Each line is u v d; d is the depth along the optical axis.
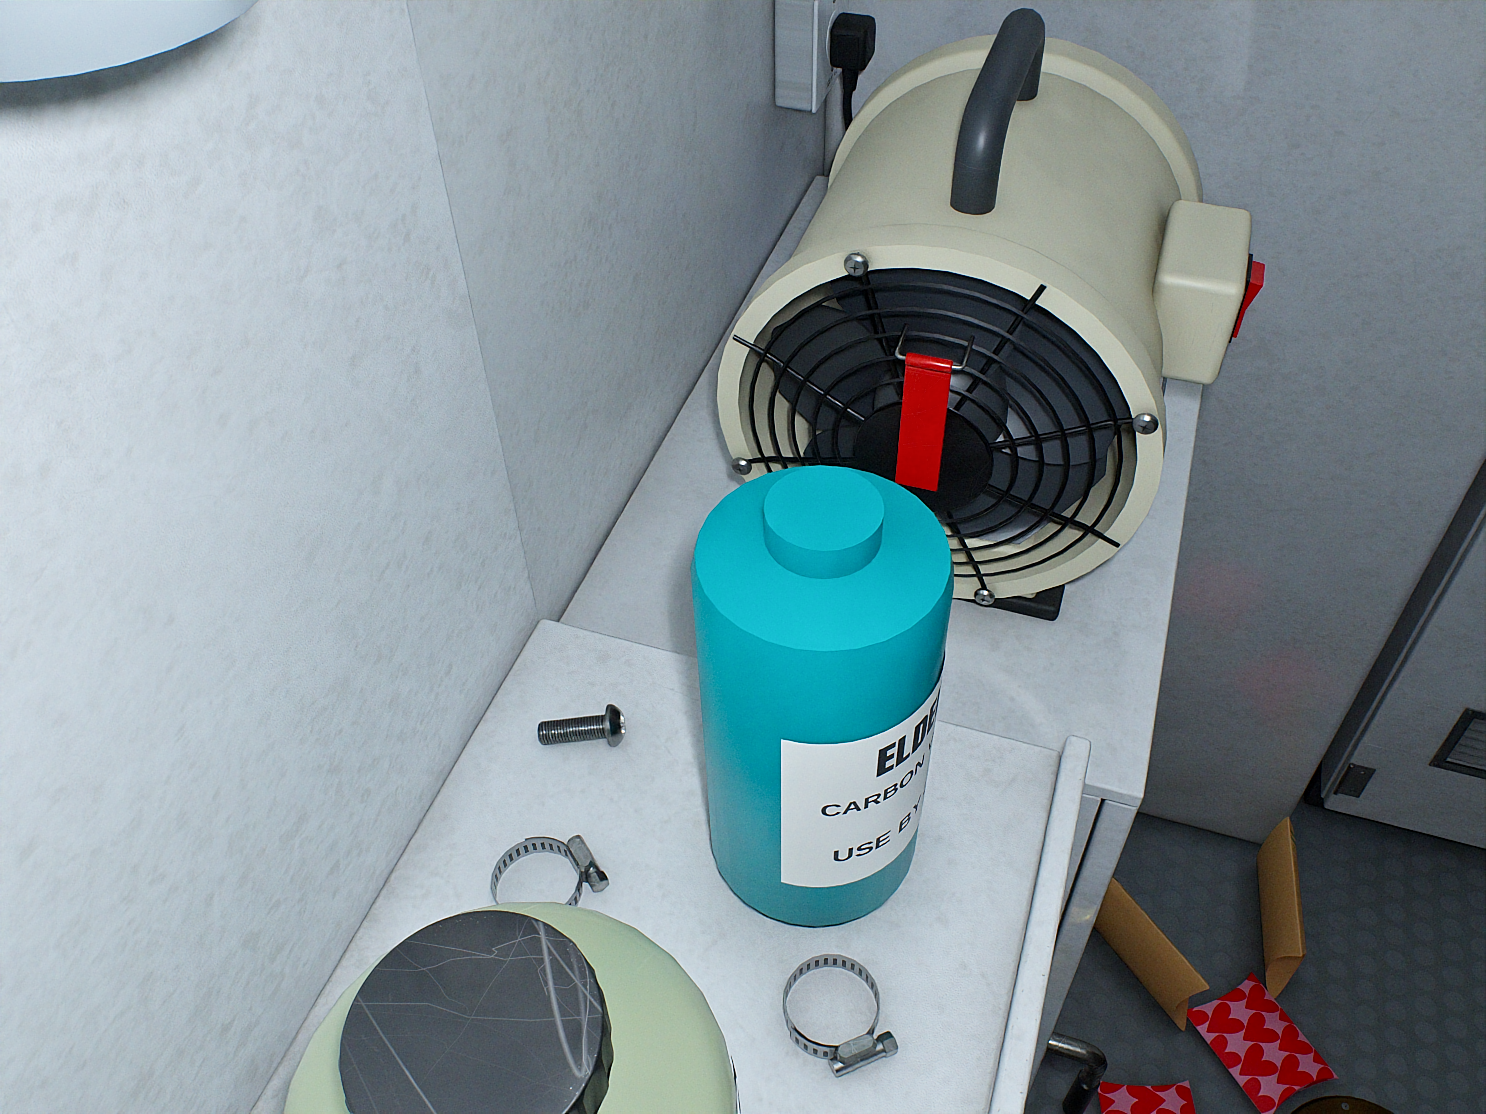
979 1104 0.496
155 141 0.341
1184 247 0.649
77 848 0.373
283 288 0.408
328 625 0.479
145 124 0.336
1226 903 1.543
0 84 0.291
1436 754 1.404
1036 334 0.639
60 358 0.327
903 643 0.410
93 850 0.380
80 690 0.360
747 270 0.976
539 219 0.617
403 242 0.469
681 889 0.564
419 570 0.538
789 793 0.461
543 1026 0.299
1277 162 0.984
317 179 0.412
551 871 0.571
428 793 0.595
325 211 0.420
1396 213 0.981
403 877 0.571
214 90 0.358
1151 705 0.700
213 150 0.363
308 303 0.422
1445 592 1.251
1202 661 1.396
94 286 0.332
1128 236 0.642
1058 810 0.570
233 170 0.373
